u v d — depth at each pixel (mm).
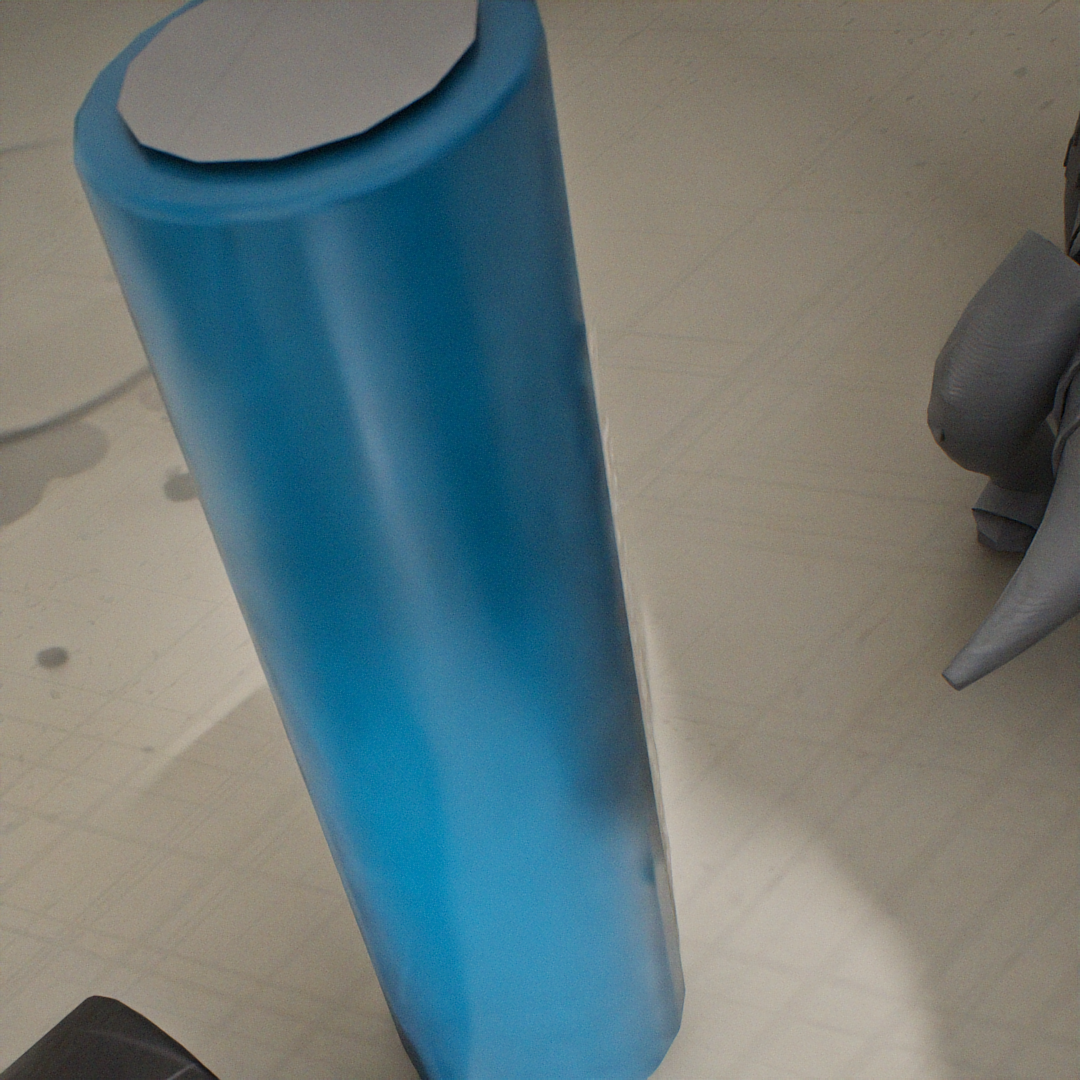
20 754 147
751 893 122
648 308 165
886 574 138
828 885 121
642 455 153
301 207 65
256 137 67
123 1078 91
